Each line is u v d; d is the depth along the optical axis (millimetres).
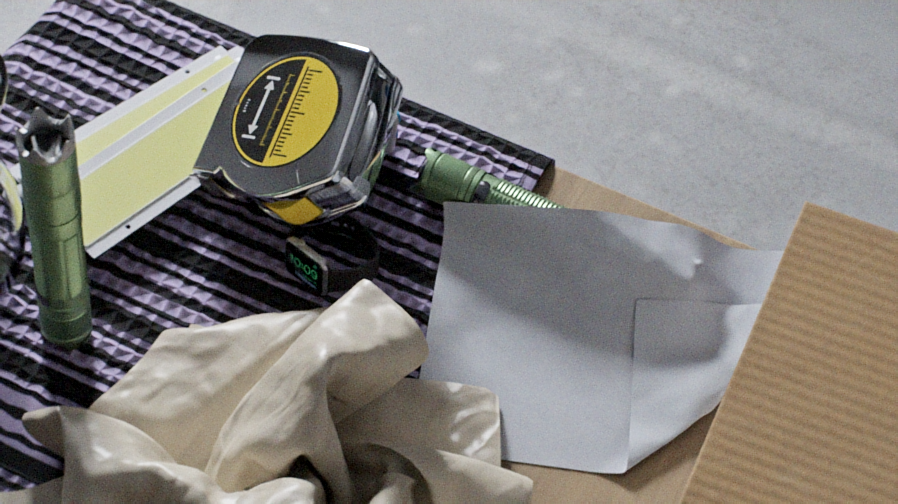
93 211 1263
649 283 1250
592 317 1257
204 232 1276
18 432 1194
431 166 1277
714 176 2266
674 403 1223
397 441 1195
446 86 2315
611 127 2295
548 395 1229
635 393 1231
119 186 1274
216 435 1187
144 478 1088
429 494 1141
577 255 1258
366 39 2345
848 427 1111
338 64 1242
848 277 1164
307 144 1229
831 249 1174
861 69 2359
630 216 1262
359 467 1153
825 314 1150
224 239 1274
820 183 2268
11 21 2333
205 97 1314
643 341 1249
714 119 2309
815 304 1153
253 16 2355
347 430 1199
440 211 1293
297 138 1234
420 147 1318
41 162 1108
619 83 2330
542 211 1262
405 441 1194
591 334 1253
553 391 1230
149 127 1299
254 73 1267
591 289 1258
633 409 1225
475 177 1274
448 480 1126
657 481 1202
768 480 1091
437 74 2323
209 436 1187
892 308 1154
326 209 1240
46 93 1327
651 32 2372
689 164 2273
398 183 1303
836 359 1134
